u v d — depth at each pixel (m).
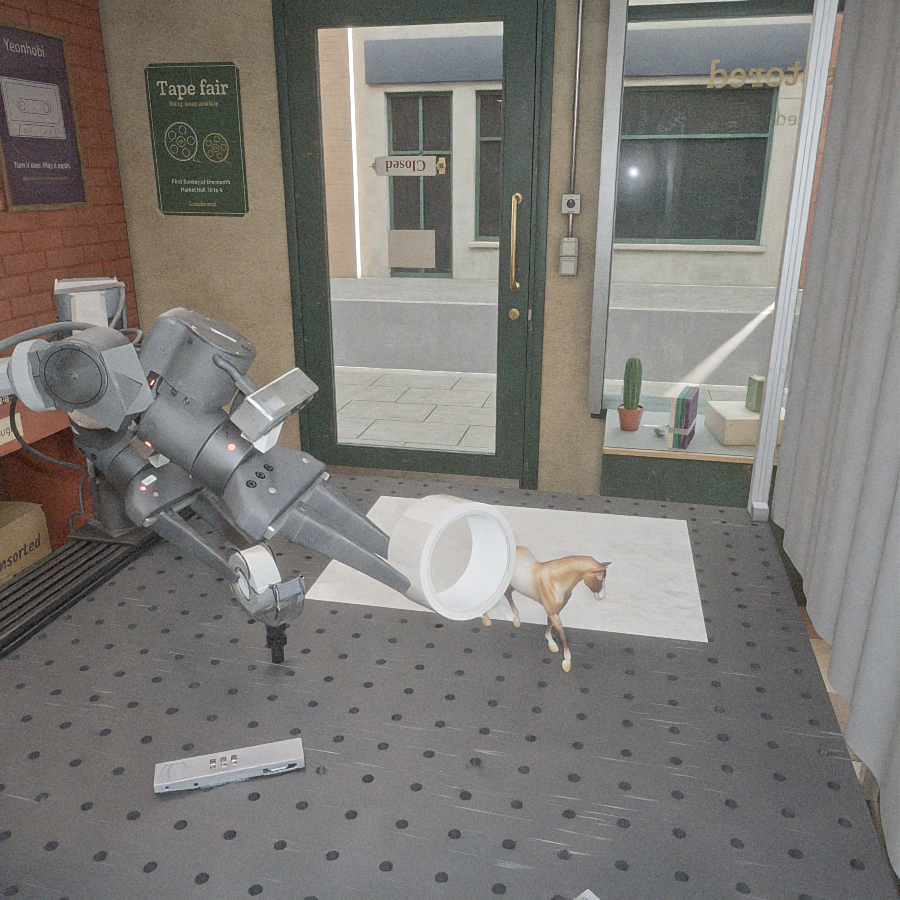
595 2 2.813
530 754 0.859
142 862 0.725
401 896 0.690
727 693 0.959
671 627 1.099
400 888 0.698
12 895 0.704
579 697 0.953
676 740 0.880
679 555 1.308
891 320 0.902
